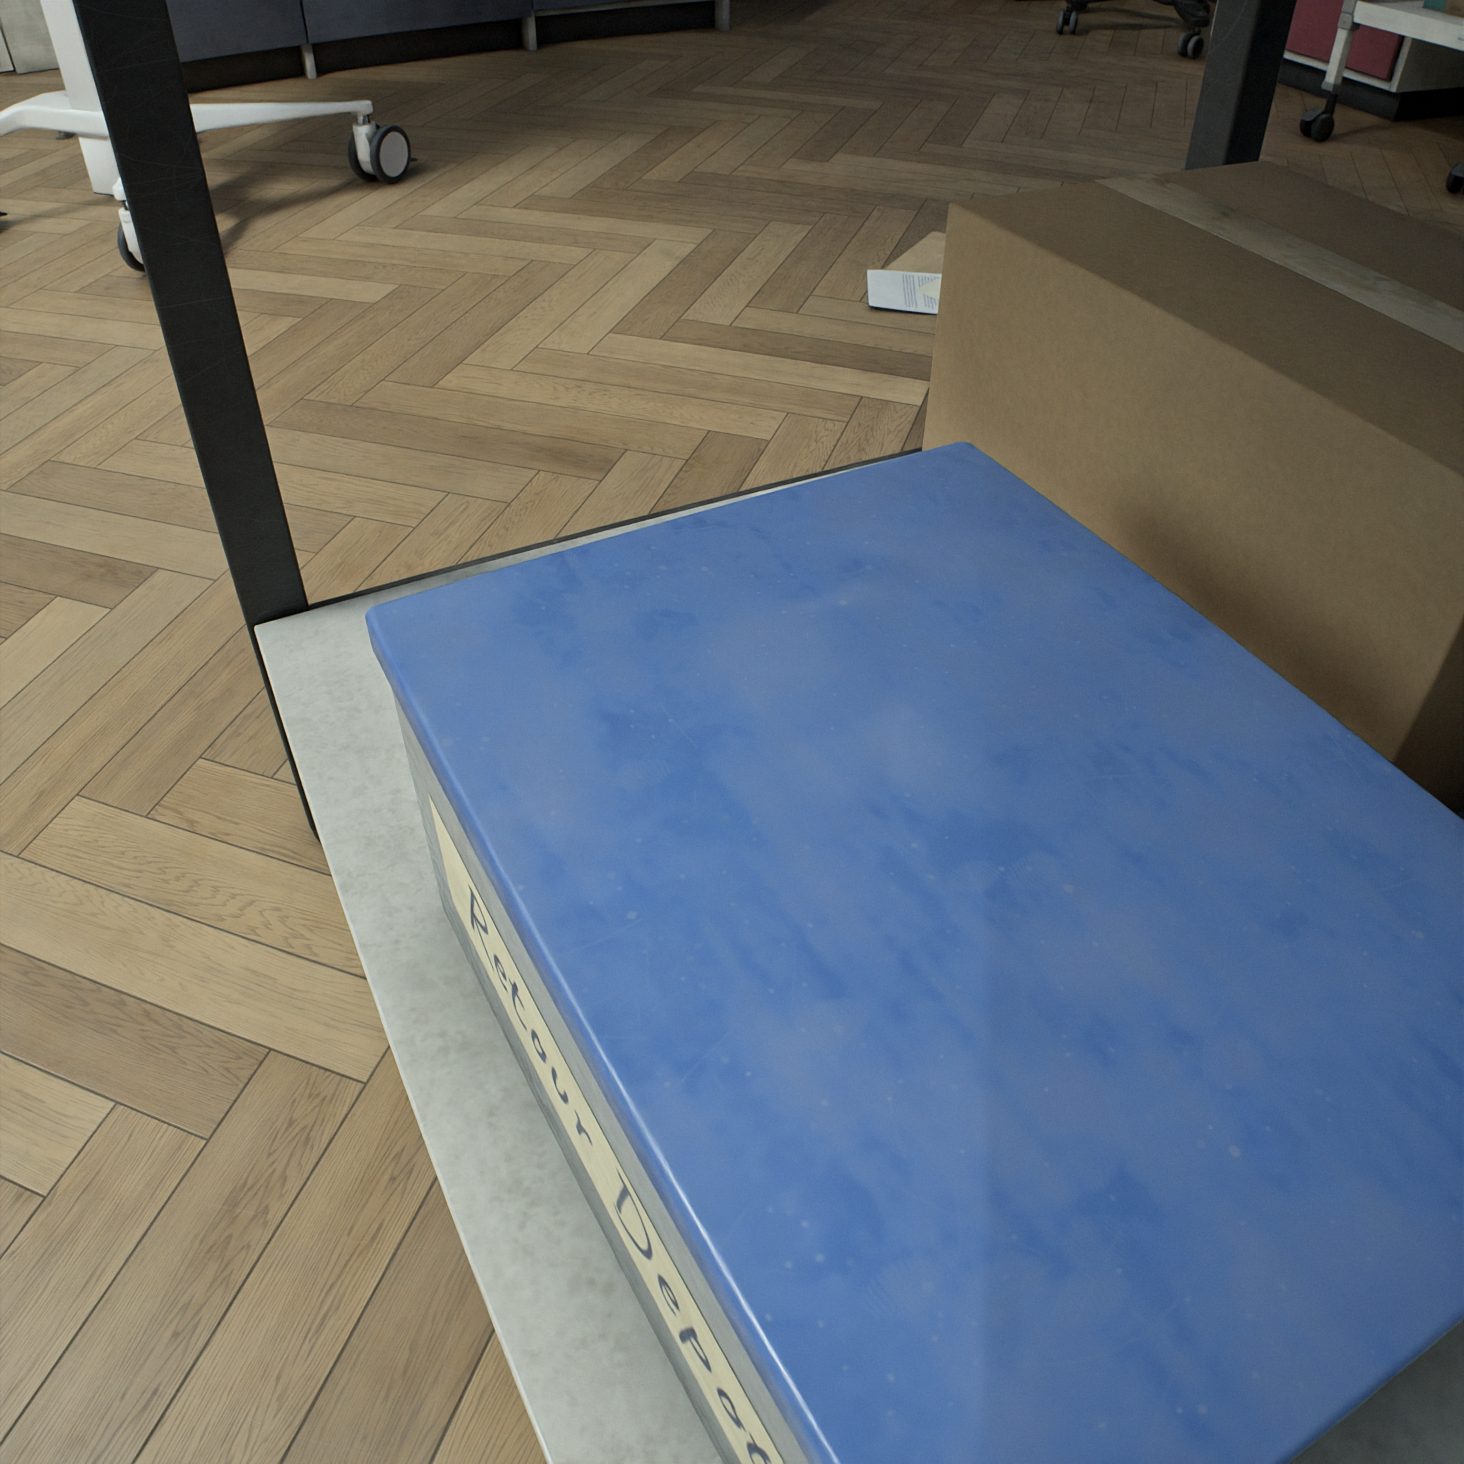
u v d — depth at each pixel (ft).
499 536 3.825
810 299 5.286
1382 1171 0.898
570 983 1.047
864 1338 0.813
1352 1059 0.978
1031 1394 0.780
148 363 4.856
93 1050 2.385
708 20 9.940
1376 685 1.633
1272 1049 0.989
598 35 9.624
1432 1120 0.931
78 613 3.527
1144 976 1.050
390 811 1.973
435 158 6.986
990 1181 0.905
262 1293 2.017
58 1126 2.249
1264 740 1.285
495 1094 1.581
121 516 3.942
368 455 4.226
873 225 6.052
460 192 6.469
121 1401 1.863
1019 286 2.042
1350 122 8.216
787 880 1.137
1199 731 1.295
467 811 1.207
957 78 8.669
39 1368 1.896
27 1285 2.004
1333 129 7.693
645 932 1.090
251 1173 2.192
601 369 4.734
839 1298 0.836
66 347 5.009
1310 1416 0.760
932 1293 0.838
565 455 4.214
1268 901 1.113
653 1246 1.126
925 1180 0.906
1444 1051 0.981
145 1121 2.266
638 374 4.699
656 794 1.222
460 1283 2.045
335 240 5.920
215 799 2.941
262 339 5.006
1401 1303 0.817
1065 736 1.289
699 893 1.125
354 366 4.782
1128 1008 1.025
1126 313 1.839
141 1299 1.997
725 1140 0.934
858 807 1.209
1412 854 1.156
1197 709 1.323
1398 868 1.142
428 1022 1.666
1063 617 1.449
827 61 9.007
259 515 2.226
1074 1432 0.760
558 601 1.467
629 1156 1.079
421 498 4.002
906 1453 0.753
